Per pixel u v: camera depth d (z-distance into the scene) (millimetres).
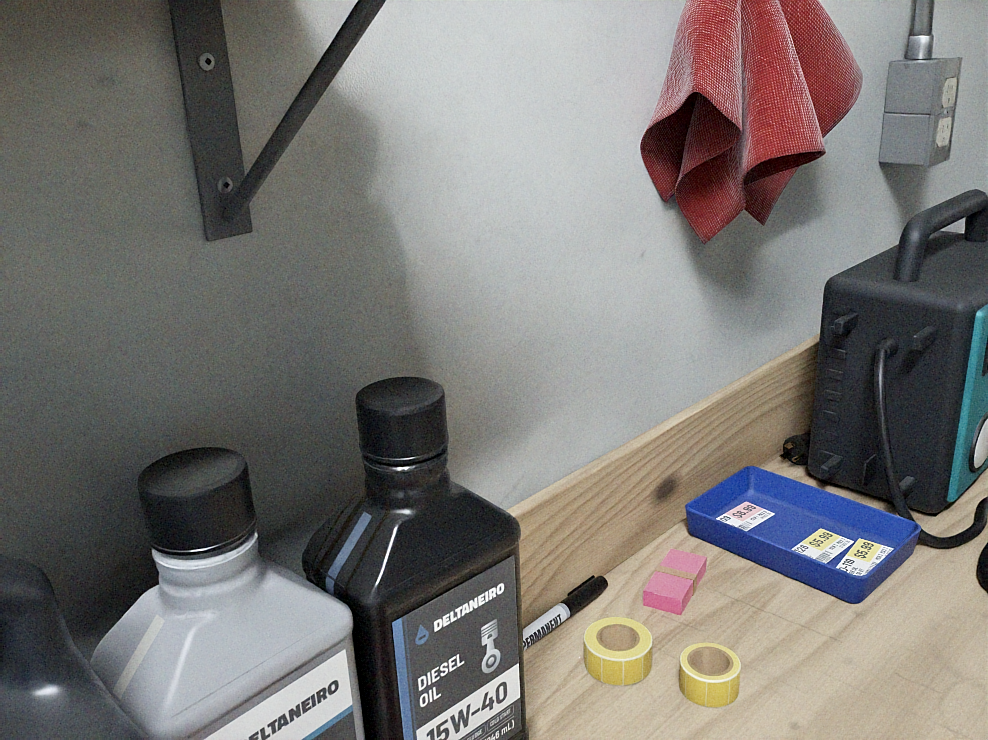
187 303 433
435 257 540
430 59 504
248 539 389
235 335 456
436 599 458
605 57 609
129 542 440
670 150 678
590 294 656
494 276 580
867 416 793
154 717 362
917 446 768
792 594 696
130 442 428
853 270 798
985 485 836
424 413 439
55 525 411
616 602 698
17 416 388
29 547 405
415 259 530
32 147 369
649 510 758
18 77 359
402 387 461
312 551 469
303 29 444
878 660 622
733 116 600
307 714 415
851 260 970
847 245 954
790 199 841
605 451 716
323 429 509
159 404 435
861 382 787
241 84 427
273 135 381
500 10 533
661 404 760
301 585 412
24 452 394
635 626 634
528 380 628
